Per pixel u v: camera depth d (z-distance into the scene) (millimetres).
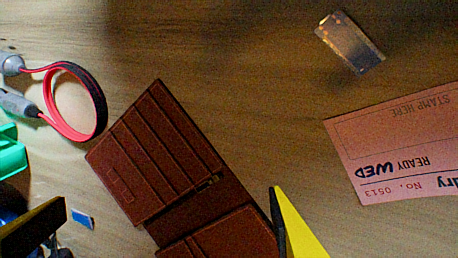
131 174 288
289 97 199
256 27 195
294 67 191
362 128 181
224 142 235
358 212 199
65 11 278
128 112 270
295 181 215
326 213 211
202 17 212
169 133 256
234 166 237
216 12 206
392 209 188
